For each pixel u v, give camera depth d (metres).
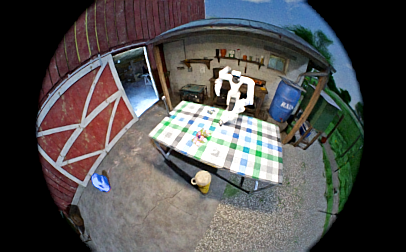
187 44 2.134
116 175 1.386
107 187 1.076
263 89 1.820
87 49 0.505
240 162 0.813
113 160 1.630
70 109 0.635
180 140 1.031
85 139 1.094
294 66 1.286
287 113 1.481
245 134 1.038
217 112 1.338
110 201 0.955
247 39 1.476
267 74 1.860
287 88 1.226
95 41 0.564
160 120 2.520
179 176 1.484
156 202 1.143
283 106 1.454
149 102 3.317
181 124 1.204
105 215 0.685
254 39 1.396
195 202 1.174
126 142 2.016
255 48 1.553
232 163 0.815
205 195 1.244
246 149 0.903
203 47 2.070
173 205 1.133
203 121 1.222
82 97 0.869
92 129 1.265
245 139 0.990
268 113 1.951
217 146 0.955
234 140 0.992
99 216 0.593
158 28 1.802
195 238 0.747
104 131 1.596
